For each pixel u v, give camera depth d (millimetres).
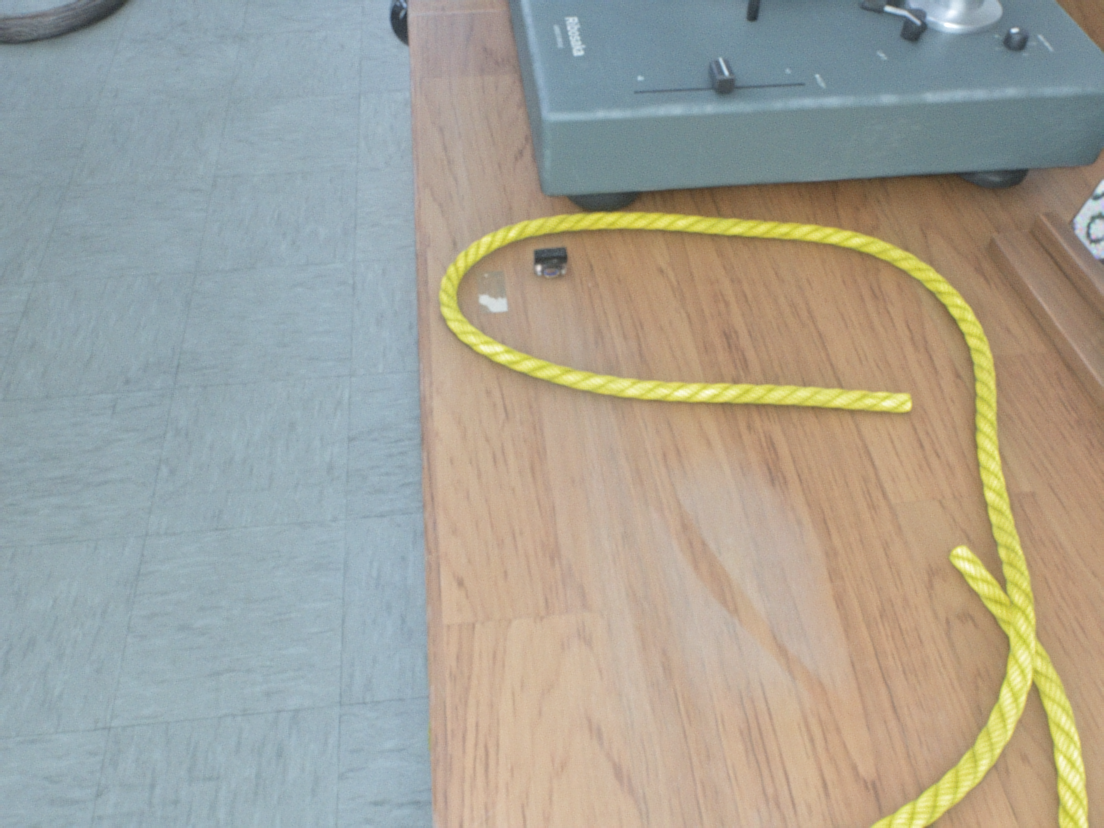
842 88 569
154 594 1409
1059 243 578
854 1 639
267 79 2319
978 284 589
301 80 2318
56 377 1684
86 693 1309
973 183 656
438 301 574
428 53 758
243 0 2573
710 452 502
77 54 2385
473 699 413
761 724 407
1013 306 577
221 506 1512
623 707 411
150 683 1320
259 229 1953
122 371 1696
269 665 1339
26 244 1915
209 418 1628
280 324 1776
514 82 732
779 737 404
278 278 1858
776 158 588
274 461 1571
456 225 620
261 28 2477
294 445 1593
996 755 392
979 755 390
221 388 1672
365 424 1624
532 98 601
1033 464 499
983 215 634
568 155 570
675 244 610
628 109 554
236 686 1319
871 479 492
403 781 1238
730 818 382
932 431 513
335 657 1349
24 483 1536
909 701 415
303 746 1266
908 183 655
